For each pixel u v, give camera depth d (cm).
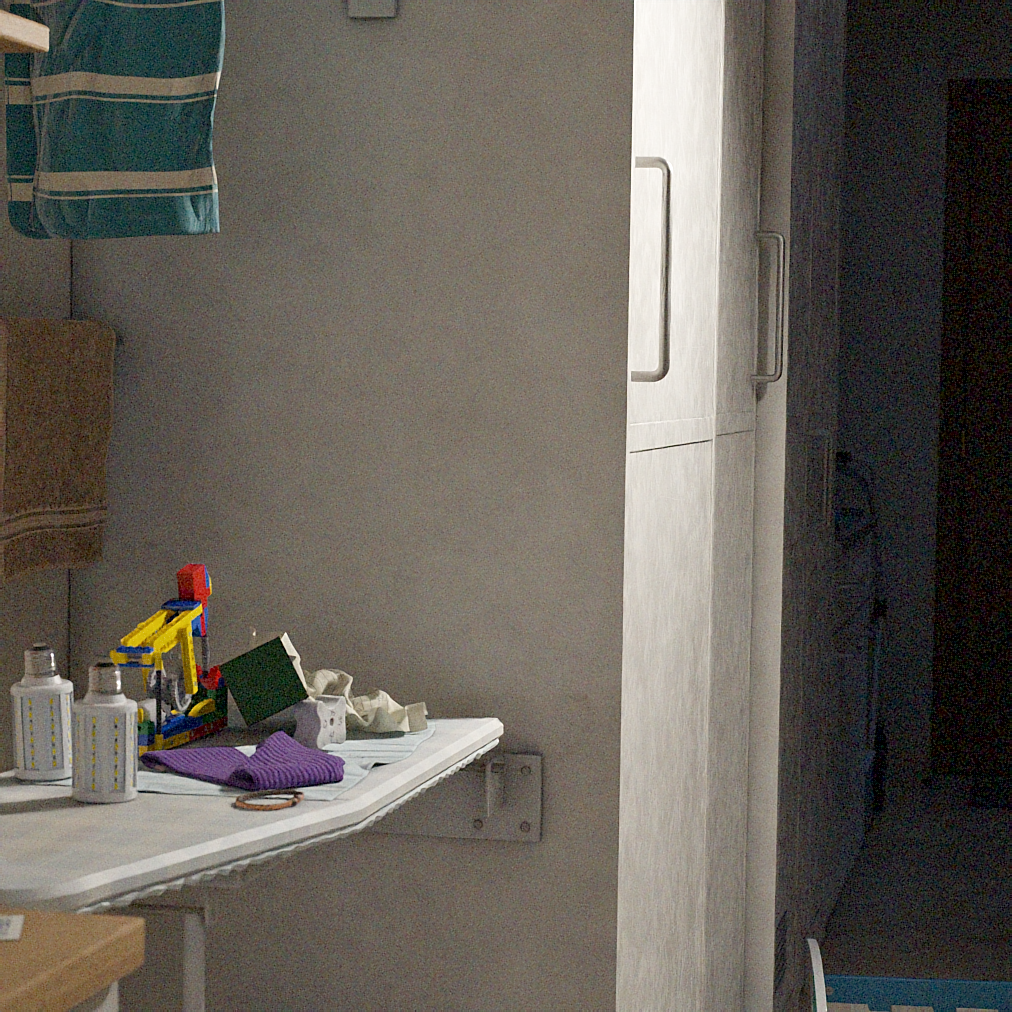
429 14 247.5
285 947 256.0
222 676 213.8
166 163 221.4
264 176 252.3
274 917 256.1
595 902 248.2
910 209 766.3
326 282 251.4
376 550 251.6
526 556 248.0
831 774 522.4
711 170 308.3
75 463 243.0
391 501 251.0
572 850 248.5
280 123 251.6
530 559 248.0
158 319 255.7
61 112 222.1
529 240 246.3
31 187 227.8
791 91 376.8
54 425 237.2
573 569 247.0
